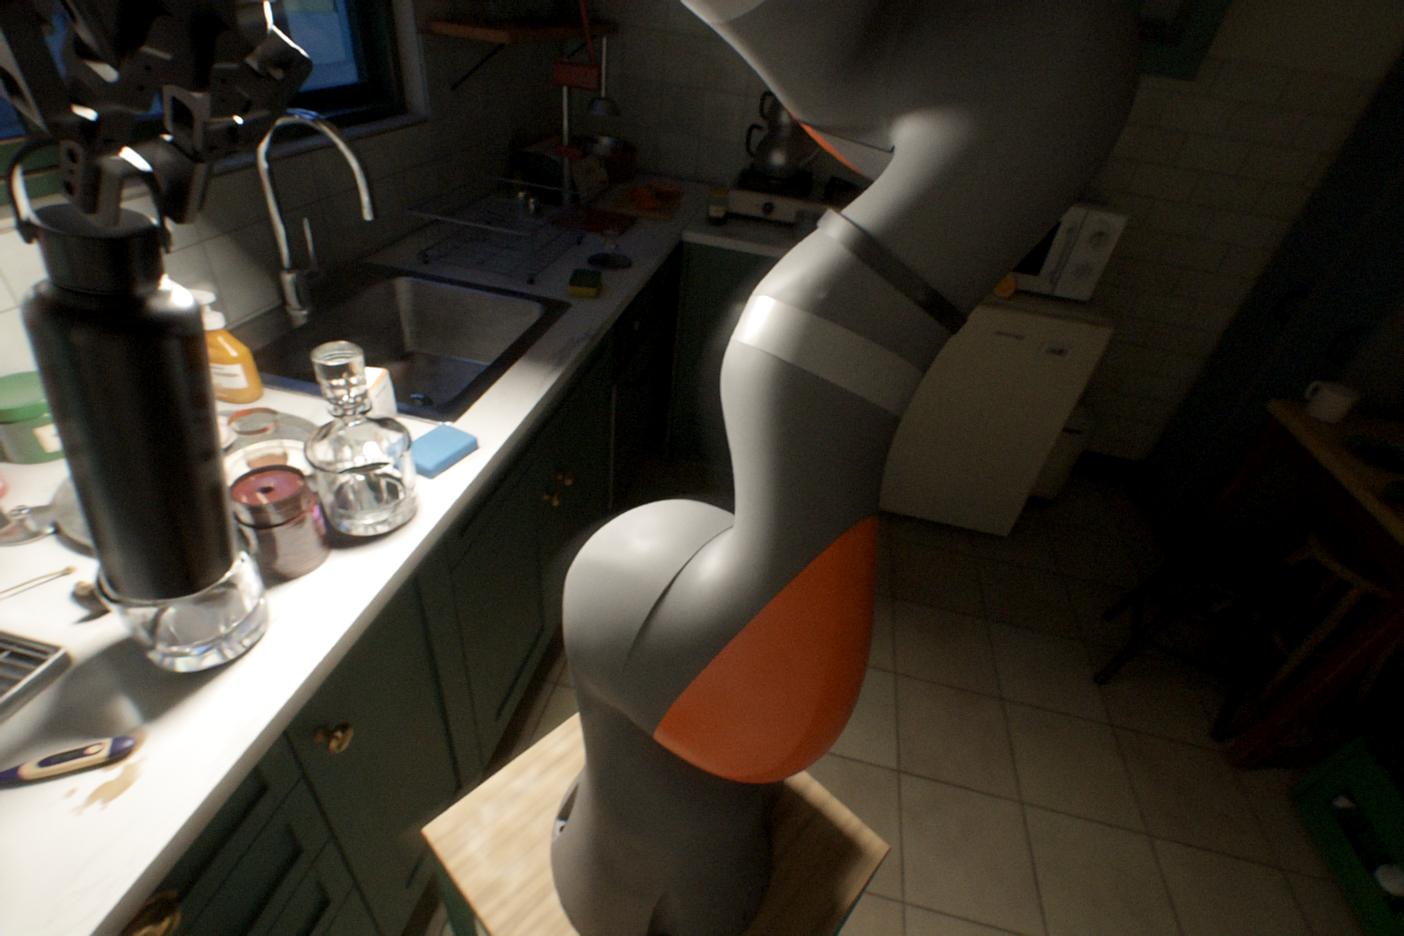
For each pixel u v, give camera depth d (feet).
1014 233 1.276
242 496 2.314
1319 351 6.303
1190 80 5.790
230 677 2.118
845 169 7.655
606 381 5.414
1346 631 6.504
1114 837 5.115
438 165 5.674
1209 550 5.771
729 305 6.938
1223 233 7.271
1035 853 4.946
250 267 4.002
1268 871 5.037
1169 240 7.416
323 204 4.474
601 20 7.308
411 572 2.943
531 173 6.469
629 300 5.090
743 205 6.877
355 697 2.756
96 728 1.940
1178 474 8.072
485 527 3.640
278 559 2.395
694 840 1.822
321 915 2.815
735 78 7.361
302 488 2.355
